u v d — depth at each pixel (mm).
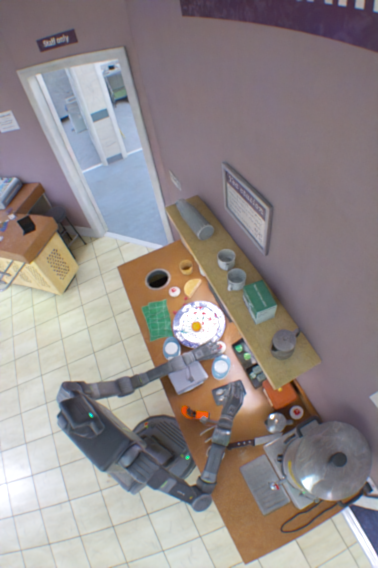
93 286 3140
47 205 3317
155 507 1818
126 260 3297
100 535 1707
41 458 2100
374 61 358
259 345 1094
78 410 831
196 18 761
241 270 1239
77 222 3495
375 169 476
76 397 875
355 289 688
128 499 1868
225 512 1096
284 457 1038
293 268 972
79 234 3410
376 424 785
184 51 962
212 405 1411
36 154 2698
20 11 1441
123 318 2847
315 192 687
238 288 1228
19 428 2273
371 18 311
